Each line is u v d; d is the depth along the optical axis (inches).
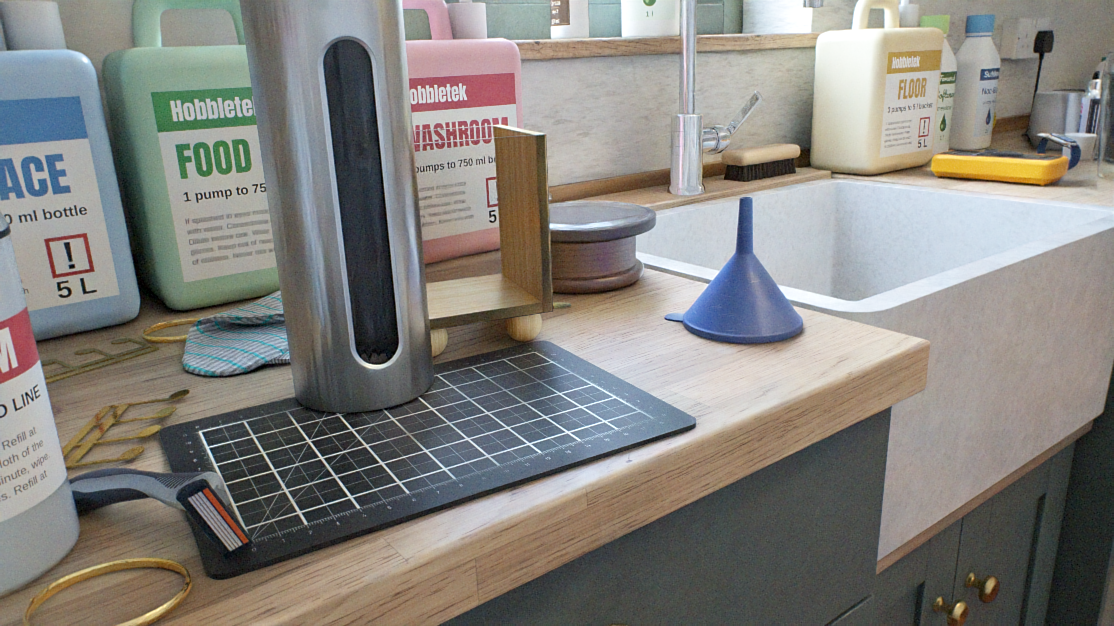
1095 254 36.39
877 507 26.09
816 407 20.93
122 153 29.26
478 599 15.44
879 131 51.60
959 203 45.76
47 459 14.13
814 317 26.17
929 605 37.73
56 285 26.12
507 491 16.47
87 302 26.78
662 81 49.43
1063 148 57.02
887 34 49.98
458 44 32.96
